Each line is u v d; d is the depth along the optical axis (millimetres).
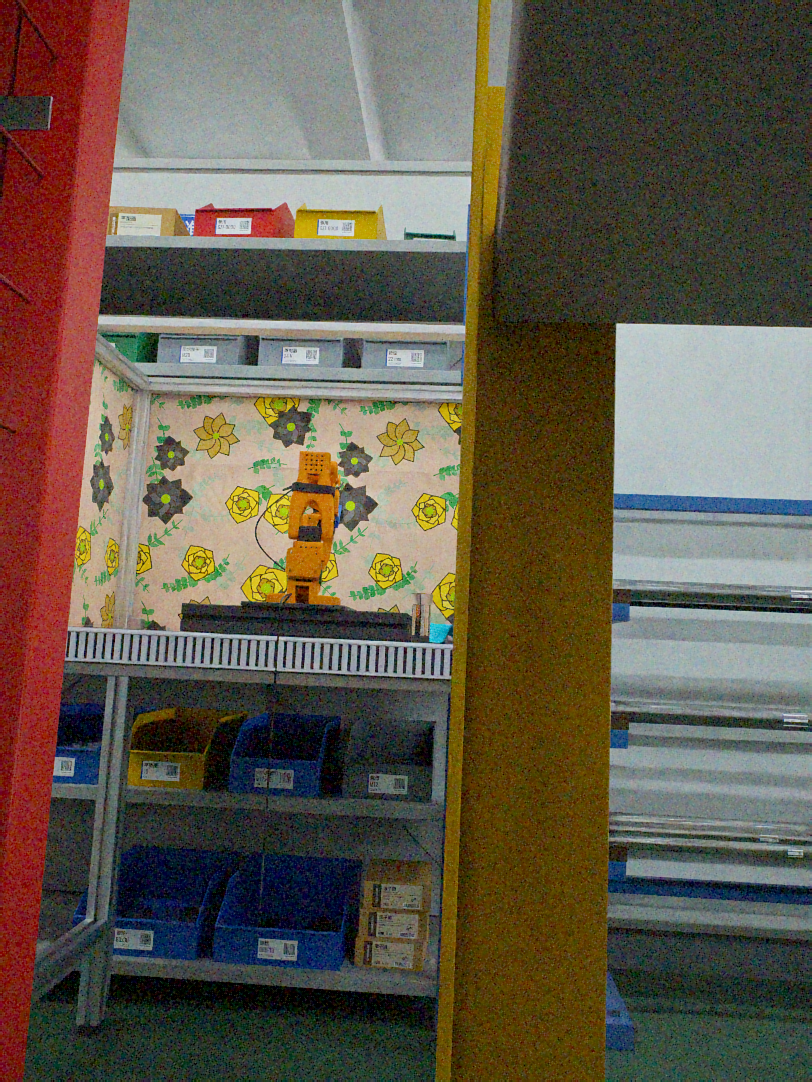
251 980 1786
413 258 2016
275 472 1856
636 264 185
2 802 287
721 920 2165
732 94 128
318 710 2294
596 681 210
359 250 1990
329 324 1540
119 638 1139
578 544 215
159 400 1892
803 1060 1707
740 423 2332
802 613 2141
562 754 208
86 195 324
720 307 206
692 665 2253
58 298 311
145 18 3929
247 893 2094
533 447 219
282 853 2250
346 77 3529
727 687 2241
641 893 2133
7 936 287
